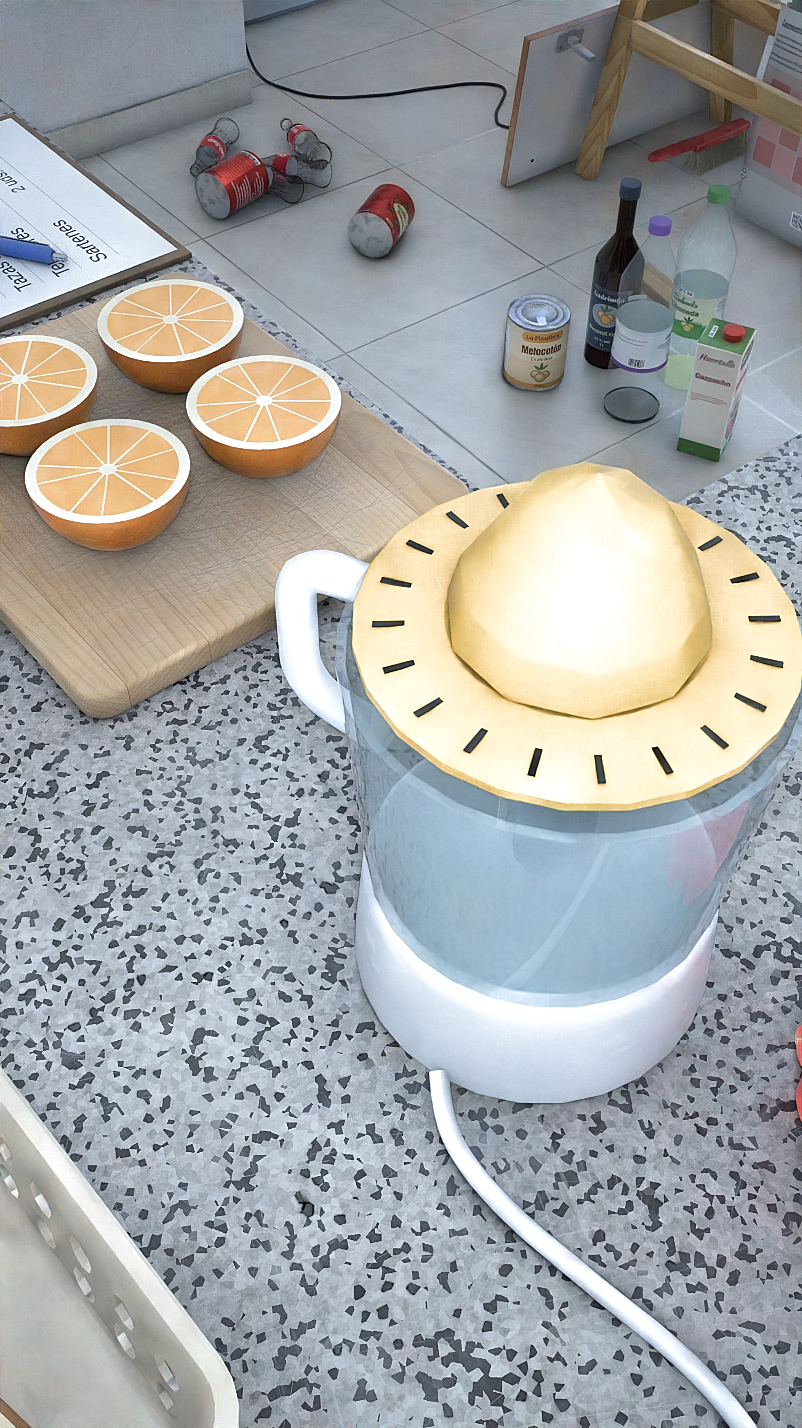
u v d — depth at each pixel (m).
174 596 0.632
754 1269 0.454
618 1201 0.468
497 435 2.209
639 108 2.803
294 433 0.652
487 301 2.457
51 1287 0.443
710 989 0.521
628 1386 0.430
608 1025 0.450
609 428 2.224
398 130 2.864
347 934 0.535
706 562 0.411
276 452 0.646
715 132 2.746
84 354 0.691
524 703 0.372
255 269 2.516
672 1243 0.459
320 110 2.917
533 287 2.488
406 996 0.470
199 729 0.601
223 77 2.858
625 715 0.370
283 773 0.586
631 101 2.772
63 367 0.683
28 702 0.610
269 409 0.663
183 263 0.843
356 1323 0.441
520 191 2.708
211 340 0.700
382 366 2.327
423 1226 0.461
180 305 0.720
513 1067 0.465
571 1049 0.455
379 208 2.492
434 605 0.397
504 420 2.235
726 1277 0.452
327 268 2.521
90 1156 0.476
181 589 0.635
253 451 0.645
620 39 2.578
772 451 0.747
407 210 2.540
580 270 2.526
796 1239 0.460
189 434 0.709
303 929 0.536
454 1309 0.444
